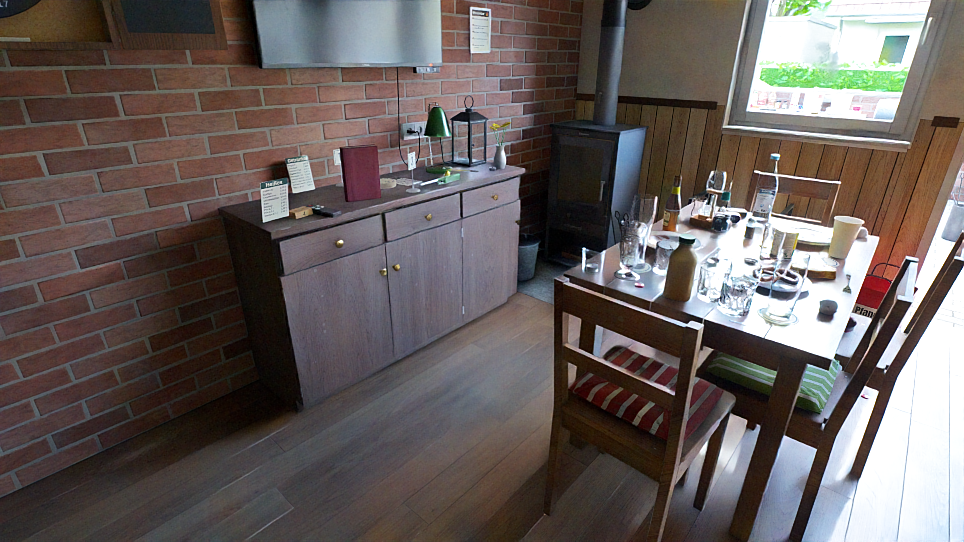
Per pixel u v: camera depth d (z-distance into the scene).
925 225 2.560
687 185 3.332
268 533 1.560
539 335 2.697
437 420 2.059
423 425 2.030
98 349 1.774
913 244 2.617
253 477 1.769
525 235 3.302
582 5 3.429
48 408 1.704
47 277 1.608
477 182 2.424
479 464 1.838
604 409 1.404
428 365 2.427
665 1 3.076
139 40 1.540
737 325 1.313
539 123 3.423
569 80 3.557
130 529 1.565
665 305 1.417
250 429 1.998
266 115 2.003
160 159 1.761
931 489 1.731
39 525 1.572
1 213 1.479
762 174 2.500
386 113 2.444
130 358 1.864
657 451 1.278
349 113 2.287
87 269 1.686
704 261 1.728
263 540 1.537
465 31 2.689
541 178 3.628
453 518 1.619
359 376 2.295
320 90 2.148
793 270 1.270
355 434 1.978
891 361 1.665
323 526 1.586
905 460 1.859
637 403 1.399
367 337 2.173
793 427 1.435
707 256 1.774
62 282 1.640
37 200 1.534
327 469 1.808
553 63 3.363
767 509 1.656
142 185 1.740
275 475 1.779
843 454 1.889
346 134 2.306
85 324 1.723
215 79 1.825
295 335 1.889
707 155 3.188
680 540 1.548
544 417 2.081
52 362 1.678
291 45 1.930
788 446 1.928
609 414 1.410
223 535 1.551
